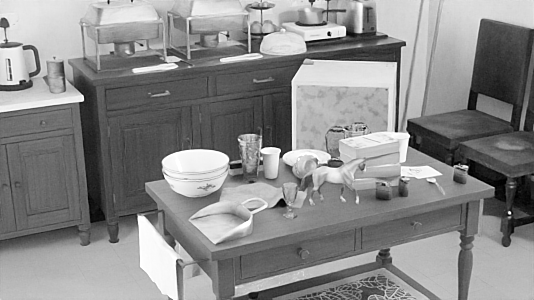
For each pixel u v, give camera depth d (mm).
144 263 2756
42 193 3906
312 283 3198
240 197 2676
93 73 3915
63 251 4043
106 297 3597
